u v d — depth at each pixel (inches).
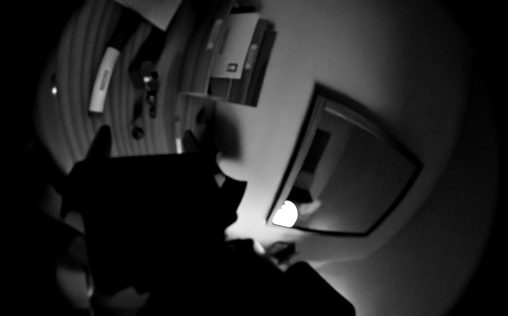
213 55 5.04
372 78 7.83
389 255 16.64
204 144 12.63
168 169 1.98
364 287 16.94
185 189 2.07
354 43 6.50
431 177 9.38
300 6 5.50
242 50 5.60
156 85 3.37
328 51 7.89
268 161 14.52
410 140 9.04
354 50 6.95
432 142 7.25
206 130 12.12
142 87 2.94
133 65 2.11
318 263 45.64
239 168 15.64
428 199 11.21
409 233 13.72
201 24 3.84
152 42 2.35
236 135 13.73
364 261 24.82
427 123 6.72
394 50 4.75
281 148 13.55
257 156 14.47
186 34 3.86
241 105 12.12
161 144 6.38
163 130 6.21
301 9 5.72
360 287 18.35
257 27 5.96
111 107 2.10
